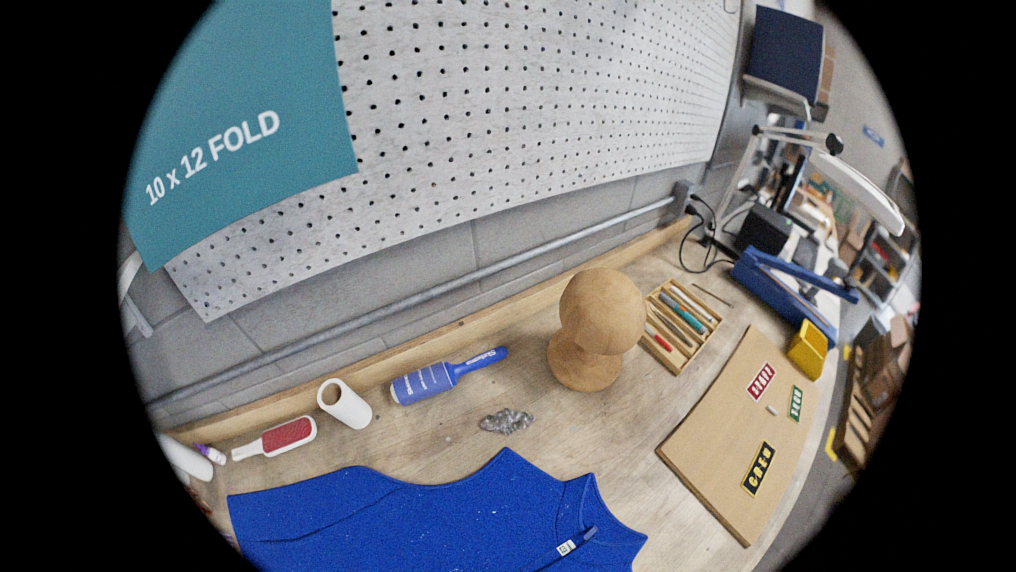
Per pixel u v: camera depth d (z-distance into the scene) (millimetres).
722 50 423
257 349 282
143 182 55
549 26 244
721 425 360
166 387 157
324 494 263
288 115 129
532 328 568
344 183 237
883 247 1395
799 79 404
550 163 374
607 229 616
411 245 359
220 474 199
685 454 333
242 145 116
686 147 563
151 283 120
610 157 435
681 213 712
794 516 478
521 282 546
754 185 1496
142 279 105
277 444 295
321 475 293
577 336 378
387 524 252
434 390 417
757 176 1430
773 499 214
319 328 338
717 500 255
